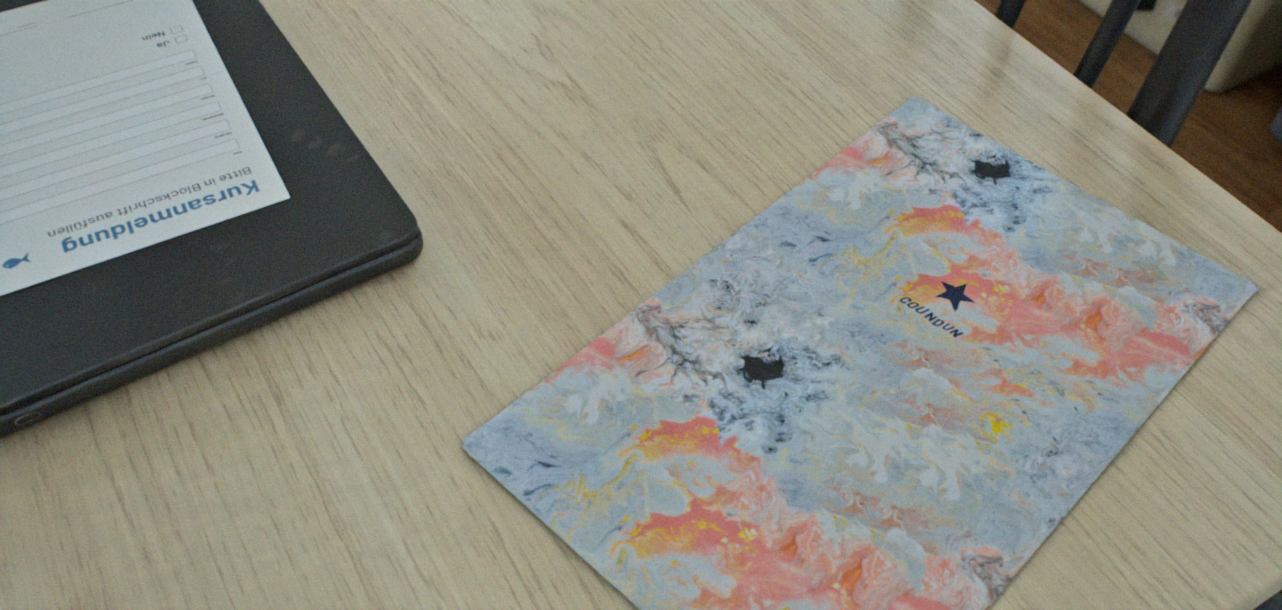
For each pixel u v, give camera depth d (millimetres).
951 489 441
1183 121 606
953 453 452
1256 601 423
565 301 503
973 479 444
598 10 644
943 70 613
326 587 413
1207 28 562
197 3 610
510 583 415
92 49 582
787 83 604
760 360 481
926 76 609
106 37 589
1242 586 418
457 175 555
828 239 528
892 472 446
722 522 431
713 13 644
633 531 427
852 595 412
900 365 481
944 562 421
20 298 474
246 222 504
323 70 606
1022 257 523
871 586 415
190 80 567
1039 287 511
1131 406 467
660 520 431
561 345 487
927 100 596
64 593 411
